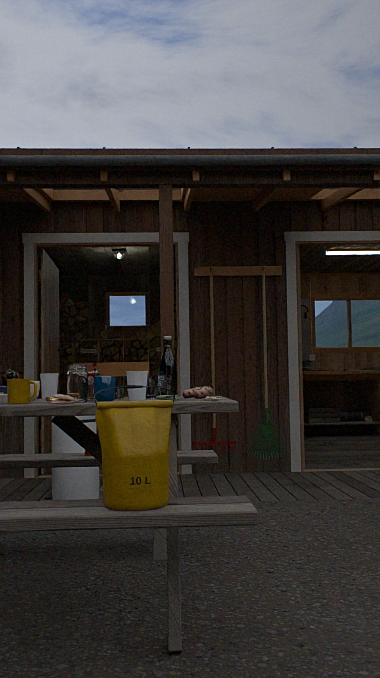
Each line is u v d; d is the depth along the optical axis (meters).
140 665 1.927
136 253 7.868
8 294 5.691
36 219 5.757
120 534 3.536
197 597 2.508
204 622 2.253
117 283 9.447
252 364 5.751
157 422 1.968
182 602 2.447
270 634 2.141
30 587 2.664
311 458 6.609
